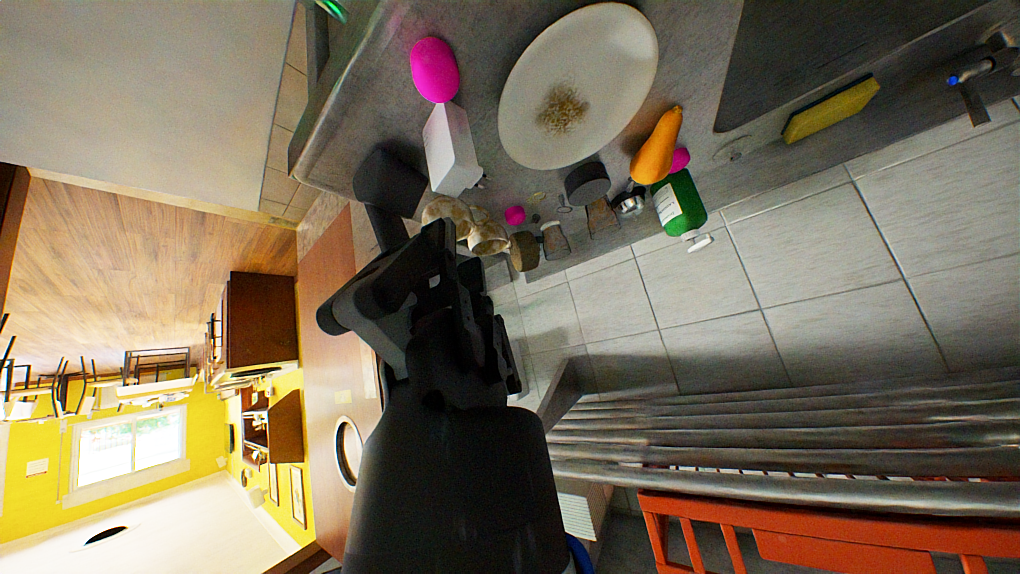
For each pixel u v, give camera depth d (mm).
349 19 218
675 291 591
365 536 61
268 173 1238
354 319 72
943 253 370
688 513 276
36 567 2609
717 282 545
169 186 265
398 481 65
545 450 88
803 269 467
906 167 395
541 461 81
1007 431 220
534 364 810
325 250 1335
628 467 330
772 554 234
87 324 2358
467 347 102
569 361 705
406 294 84
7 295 1615
